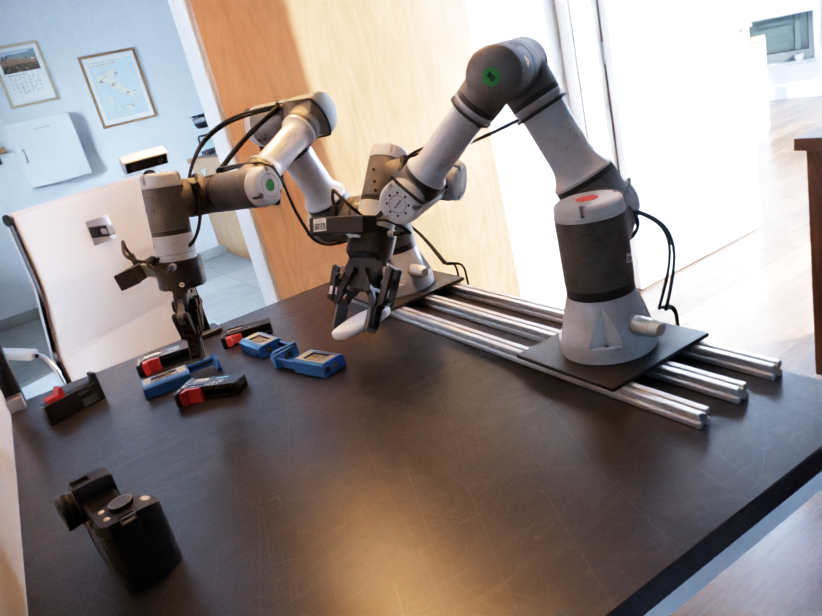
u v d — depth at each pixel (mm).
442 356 1097
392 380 1056
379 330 1275
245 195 1067
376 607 615
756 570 1563
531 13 2809
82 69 5606
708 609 1495
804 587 1491
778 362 808
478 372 1013
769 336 2562
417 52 2484
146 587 720
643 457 730
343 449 893
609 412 828
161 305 2390
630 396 832
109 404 1242
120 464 1004
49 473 1031
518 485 734
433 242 2653
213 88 2156
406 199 950
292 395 1091
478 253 2780
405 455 844
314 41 2271
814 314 2001
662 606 602
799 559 1565
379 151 1091
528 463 768
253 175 1055
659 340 916
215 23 2094
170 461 976
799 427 716
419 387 1012
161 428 1090
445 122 916
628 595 562
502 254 2848
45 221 1982
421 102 2526
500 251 2840
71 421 1208
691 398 815
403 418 934
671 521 630
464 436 853
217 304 4828
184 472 935
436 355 1107
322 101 1194
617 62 2937
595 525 649
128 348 2280
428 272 1320
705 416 751
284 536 746
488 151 2725
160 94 5972
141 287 2291
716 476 674
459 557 651
